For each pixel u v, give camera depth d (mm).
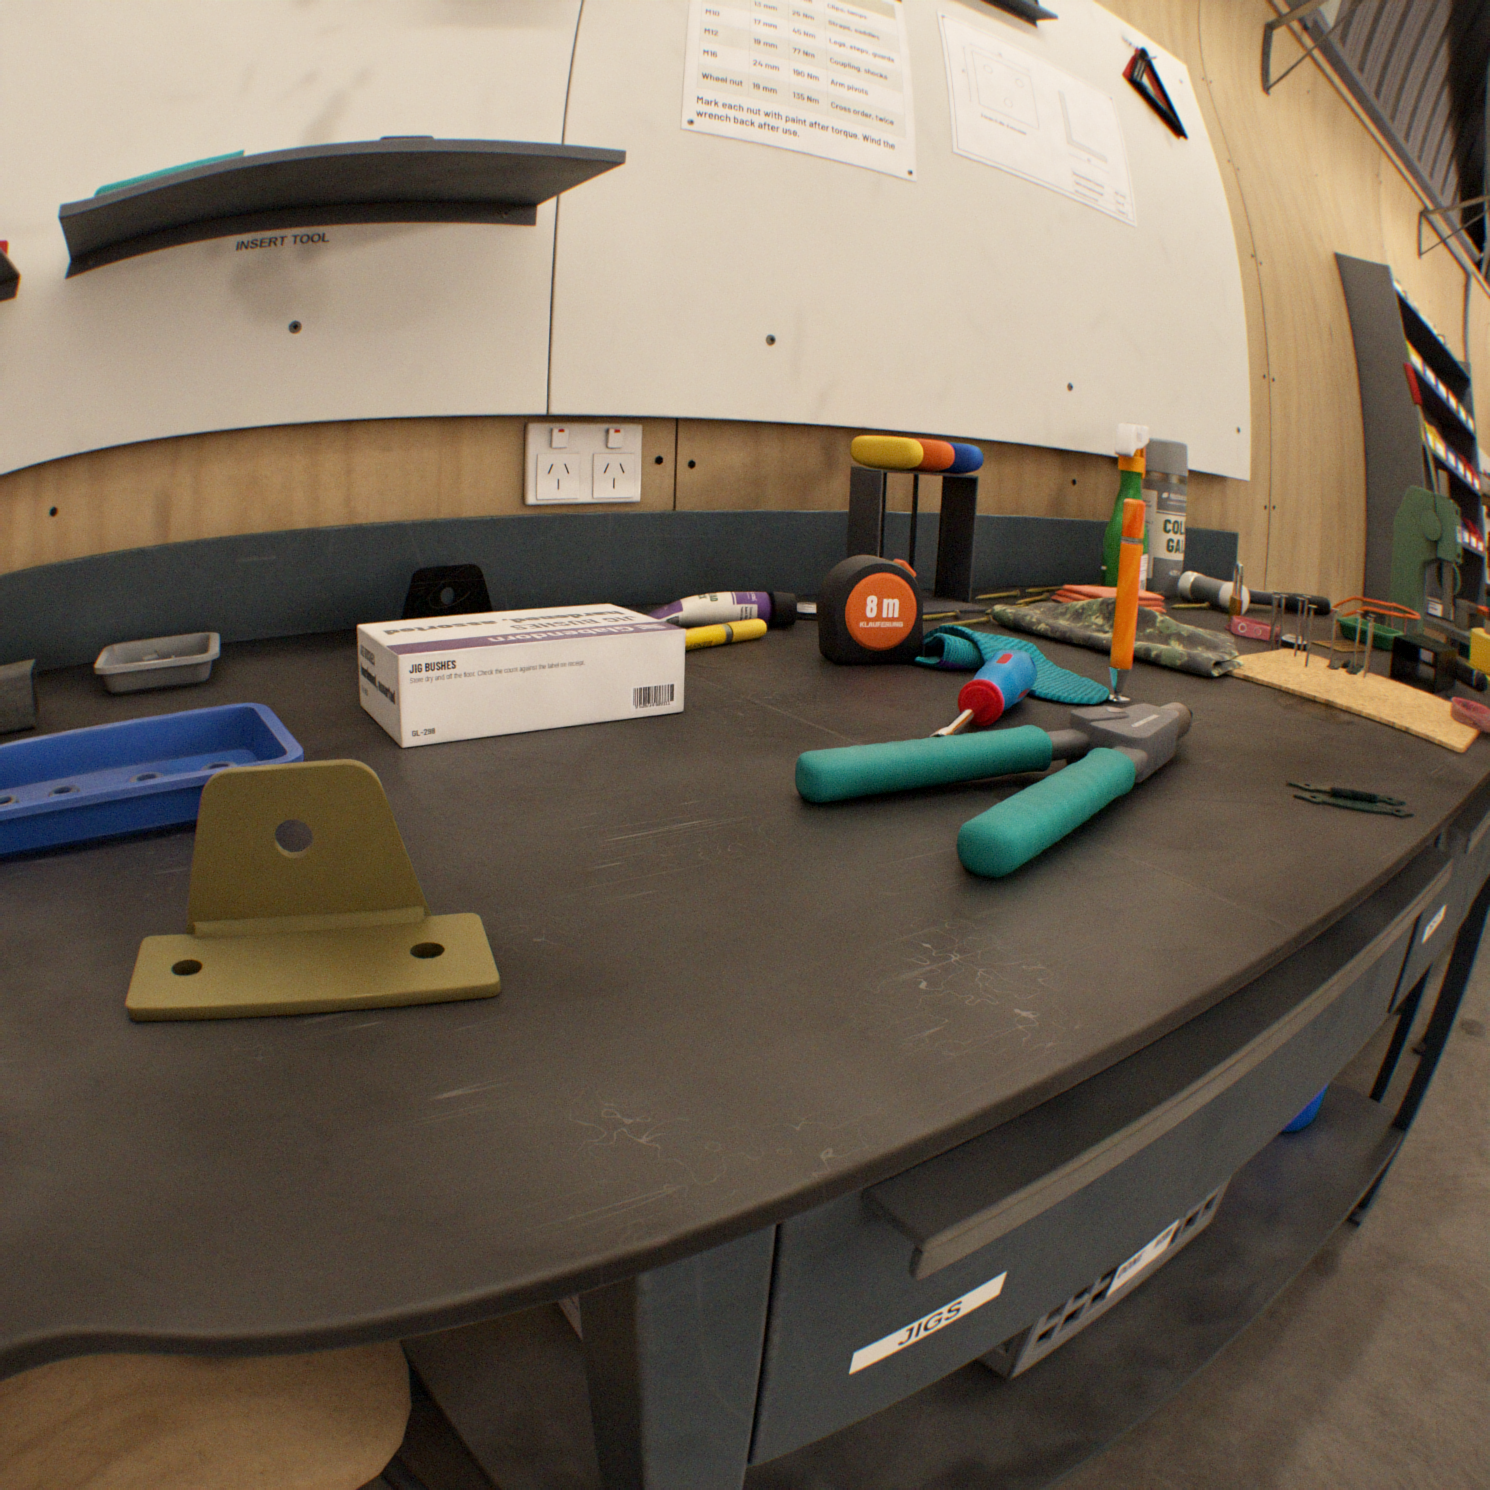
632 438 948
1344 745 609
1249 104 1397
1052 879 396
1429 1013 1830
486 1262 194
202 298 676
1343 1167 1145
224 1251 181
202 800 302
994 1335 421
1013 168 1058
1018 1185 318
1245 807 483
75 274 582
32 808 357
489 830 429
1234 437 1425
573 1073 266
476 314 809
